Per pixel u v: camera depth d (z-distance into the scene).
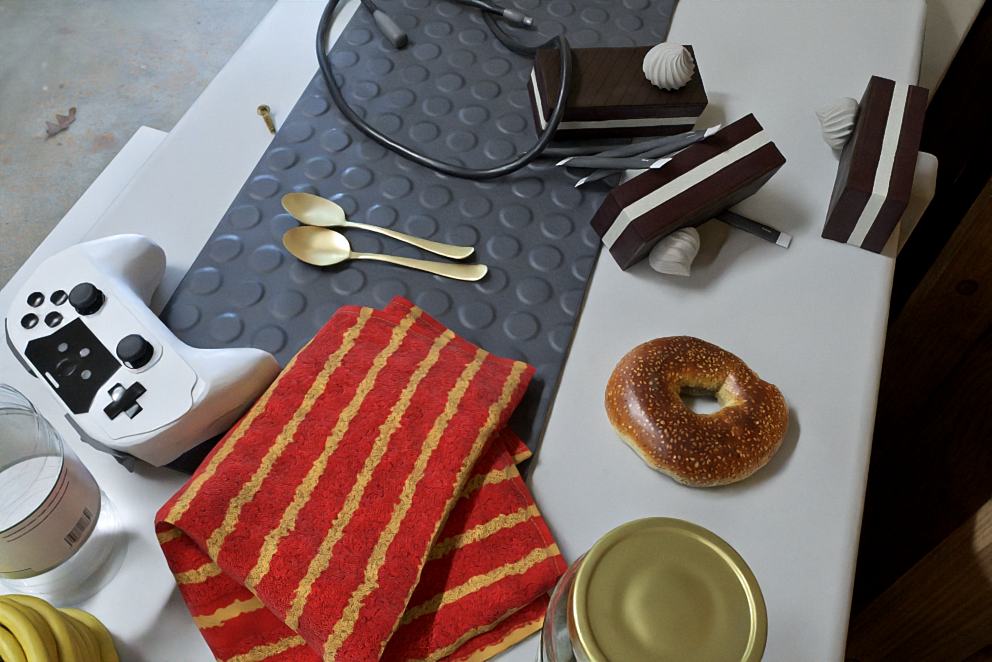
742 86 0.714
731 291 0.596
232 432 0.491
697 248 0.577
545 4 0.763
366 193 0.634
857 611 1.244
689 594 0.334
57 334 0.511
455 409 0.499
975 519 0.717
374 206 0.627
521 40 0.734
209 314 0.571
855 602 1.265
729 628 0.328
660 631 0.326
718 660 0.321
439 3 0.760
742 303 0.591
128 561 0.483
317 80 0.701
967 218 0.982
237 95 0.695
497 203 0.631
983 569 0.721
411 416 0.495
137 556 0.484
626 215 0.560
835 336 0.577
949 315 1.074
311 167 0.647
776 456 0.527
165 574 0.479
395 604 0.436
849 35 0.754
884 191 0.580
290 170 0.645
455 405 0.501
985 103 1.284
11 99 1.926
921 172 0.699
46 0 2.123
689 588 0.335
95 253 0.541
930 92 0.921
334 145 0.661
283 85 0.703
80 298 0.508
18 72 1.975
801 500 0.511
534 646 0.462
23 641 0.386
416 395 0.504
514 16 0.733
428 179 0.643
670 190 0.568
